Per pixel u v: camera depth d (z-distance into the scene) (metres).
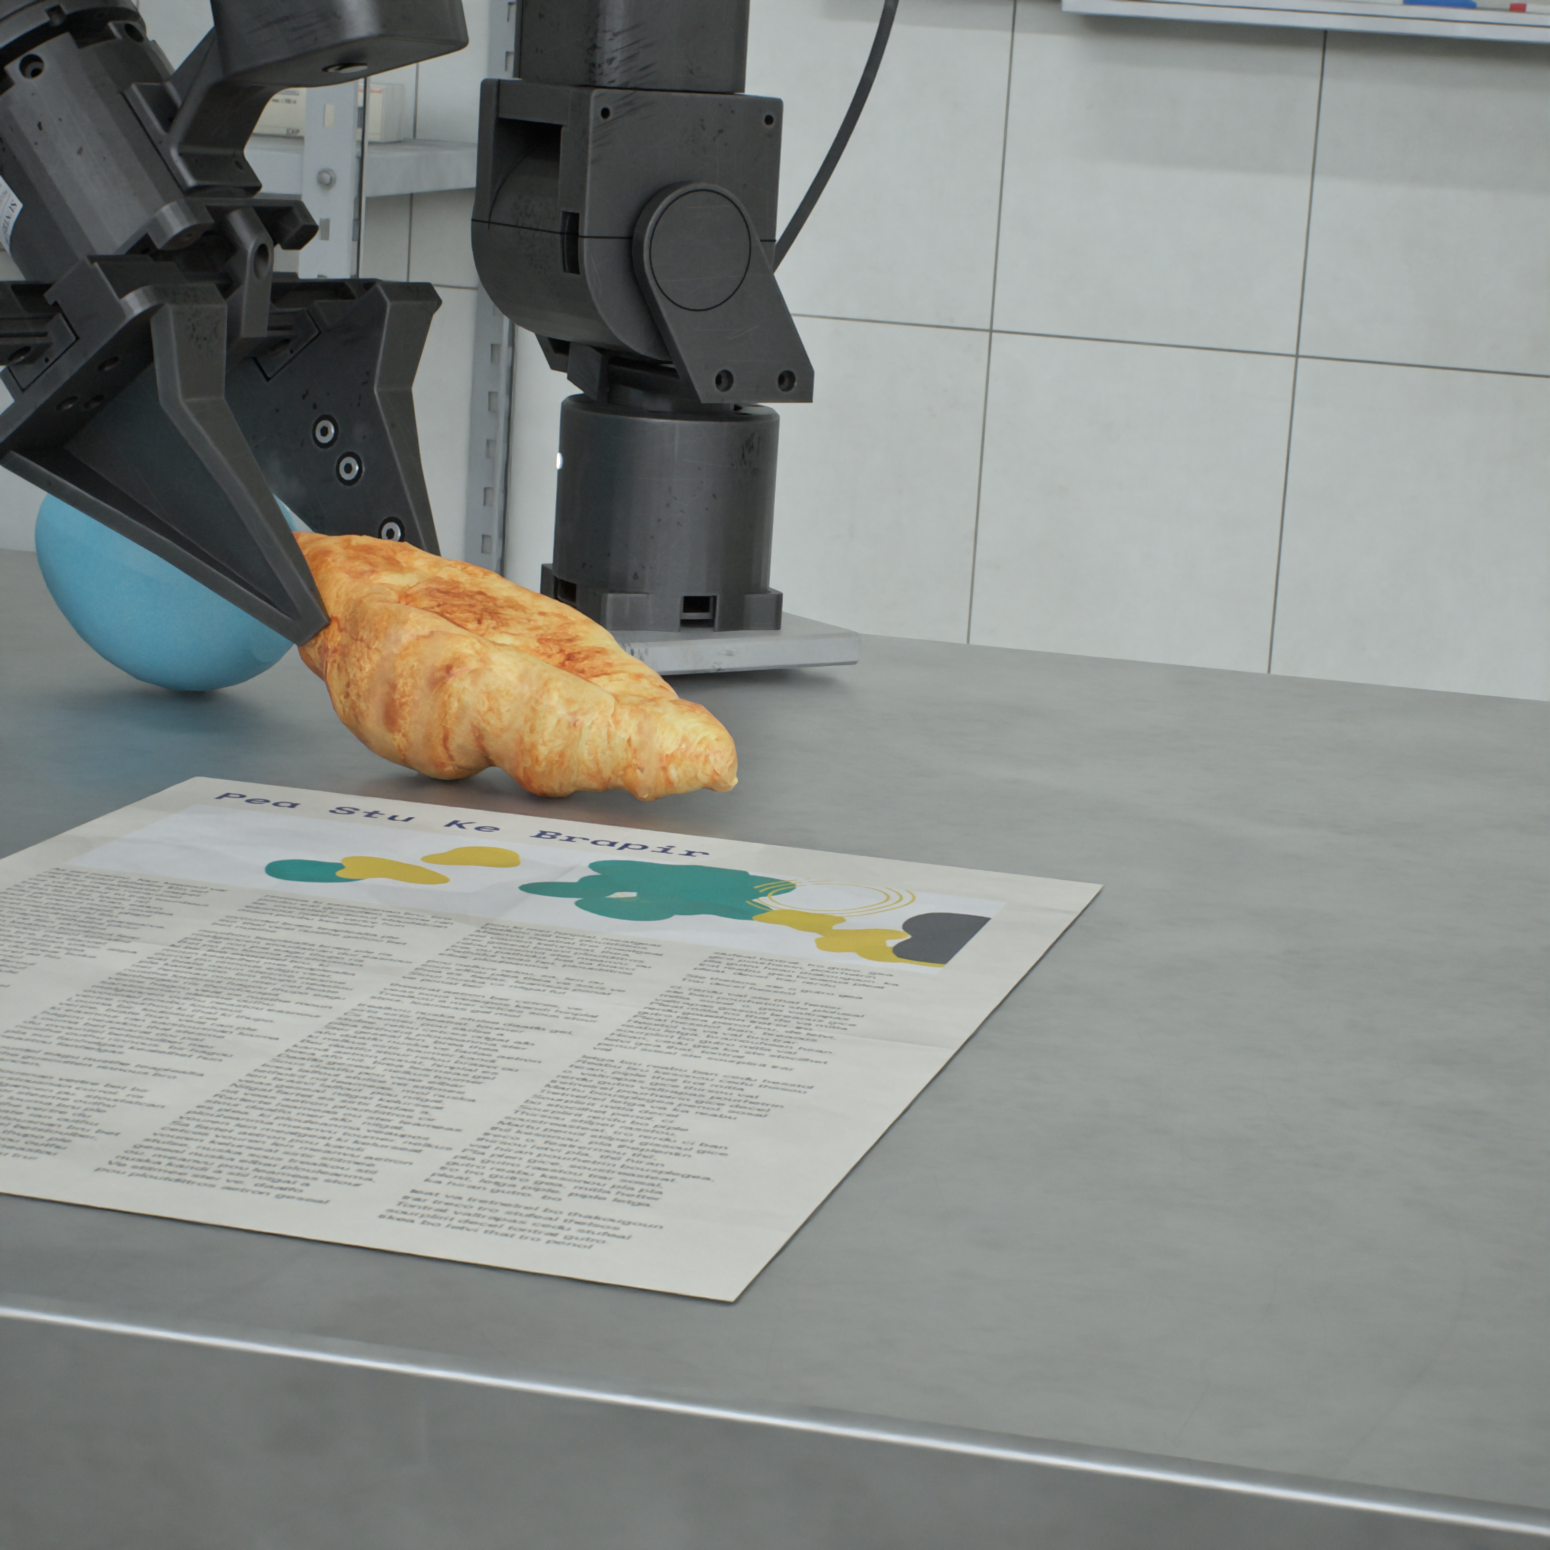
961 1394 0.514
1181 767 0.970
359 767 0.902
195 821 0.829
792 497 3.205
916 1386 0.516
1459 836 0.906
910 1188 0.603
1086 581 3.163
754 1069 0.663
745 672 1.068
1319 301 3.083
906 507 3.185
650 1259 0.558
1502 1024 0.731
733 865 0.821
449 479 3.268
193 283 0.898
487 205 1.046
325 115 3.058
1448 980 0.763
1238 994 0.741
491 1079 0.646
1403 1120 0.661
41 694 0.967
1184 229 3.097
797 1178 0.602
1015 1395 0.515
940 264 3.145
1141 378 3.125
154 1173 0.583
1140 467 3.137
